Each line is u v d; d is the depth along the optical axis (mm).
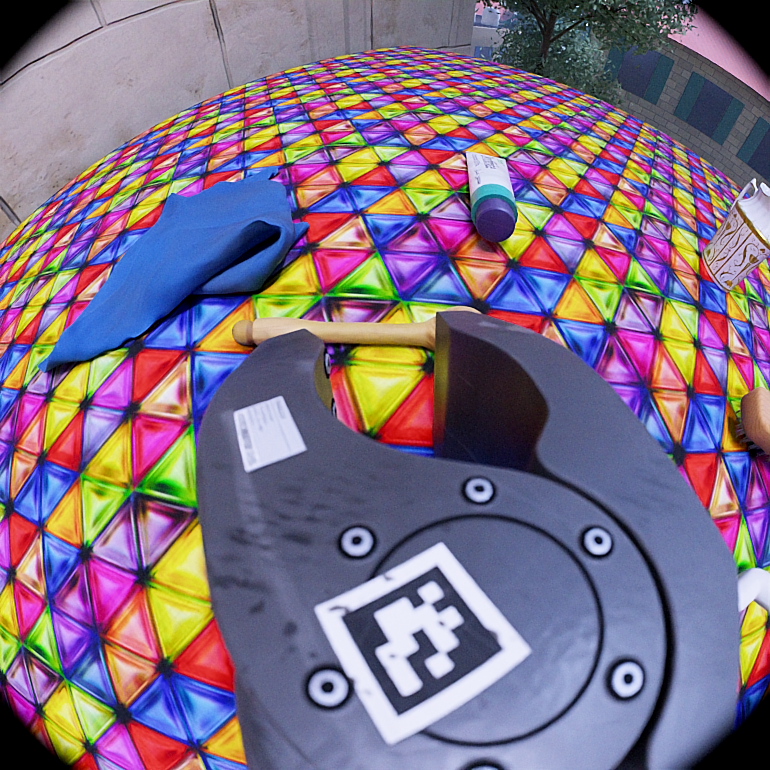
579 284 200
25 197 311
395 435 155
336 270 201
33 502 129
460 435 102
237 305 190
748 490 131
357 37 646
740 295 213
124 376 169
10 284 224
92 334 170
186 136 338
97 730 73
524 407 64
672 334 184
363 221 224
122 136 408
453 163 269
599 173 287
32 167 292
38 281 219
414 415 159
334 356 173
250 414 56
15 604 97
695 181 335
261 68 536
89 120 331
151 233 211
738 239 173
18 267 237
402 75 442
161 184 273
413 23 730
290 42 530
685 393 164
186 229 200
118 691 89
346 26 592
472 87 417
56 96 248
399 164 265
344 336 166
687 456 145
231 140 311
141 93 377
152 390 164
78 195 296
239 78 517
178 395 163
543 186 258
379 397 163
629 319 188
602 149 327
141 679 95
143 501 137
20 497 129
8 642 83
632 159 327
